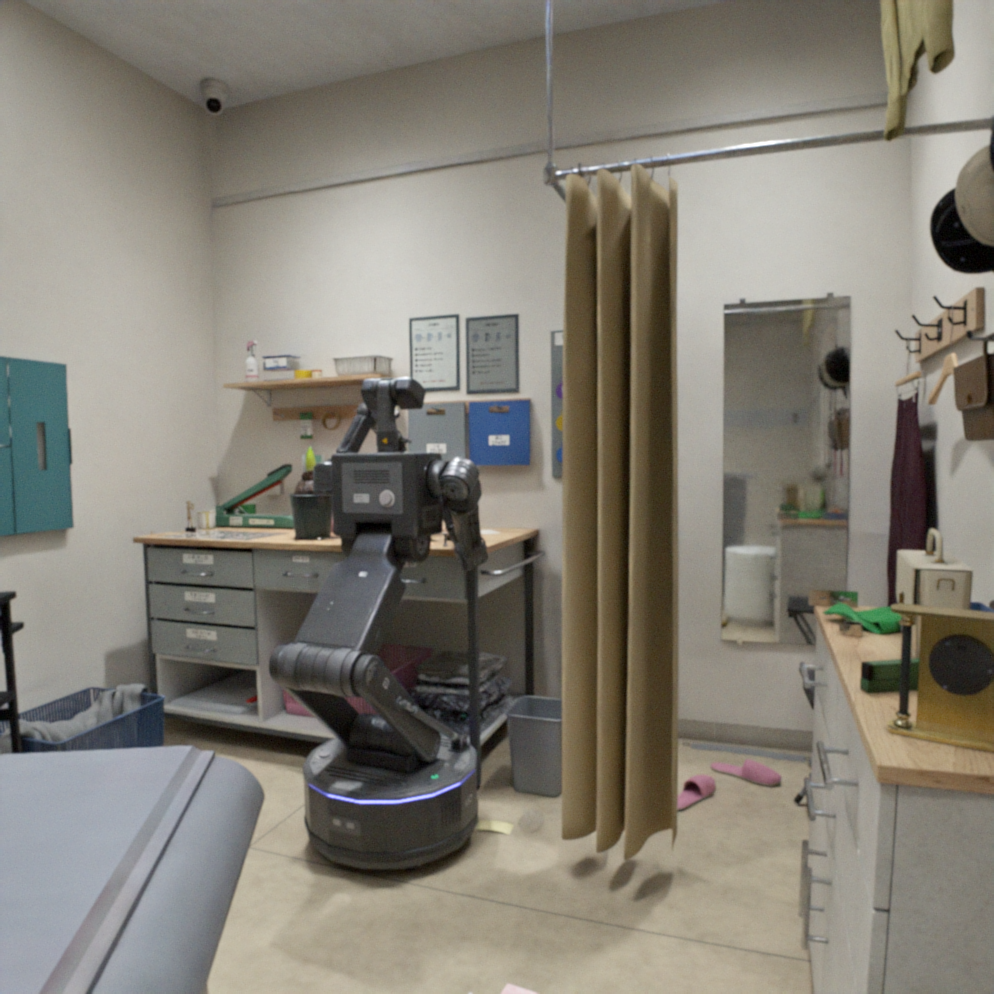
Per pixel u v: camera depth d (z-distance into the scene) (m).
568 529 1.834
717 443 2.778
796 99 2.595
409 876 1.946
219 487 3.604
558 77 2.889
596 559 1.904
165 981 0.214
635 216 1.697
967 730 0.829
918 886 0.780
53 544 2.734
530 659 3.046
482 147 3.019
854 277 2.573
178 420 3.347
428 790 1.927
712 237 2.732
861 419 2.598
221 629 2.782
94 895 0.234
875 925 0.800
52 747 2.281
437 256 3.122
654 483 1.862
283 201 3.370
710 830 2.165
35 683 2.661
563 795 1.899
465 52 3.011
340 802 1.916
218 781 0.342
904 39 1.319
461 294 3.096
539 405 3.011
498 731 3.001
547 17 1.840
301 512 2.694
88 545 2.886
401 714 1.907
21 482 2.568
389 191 3.179
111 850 0.263
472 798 2.077
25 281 2.598
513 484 3.073
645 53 2.766
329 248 3.301
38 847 0.263
